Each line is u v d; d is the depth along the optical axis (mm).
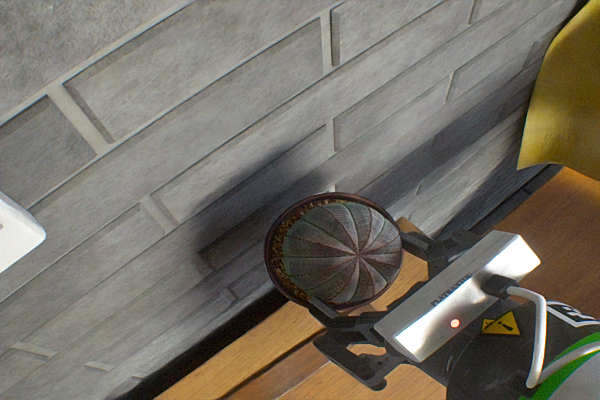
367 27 413
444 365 390
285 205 596
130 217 413
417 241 510
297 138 488
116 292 497
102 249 423
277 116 435
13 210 279
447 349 389
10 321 413
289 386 742
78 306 469
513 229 1335
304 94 439
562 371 314
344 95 479
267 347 766
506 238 356
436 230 1370
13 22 220
